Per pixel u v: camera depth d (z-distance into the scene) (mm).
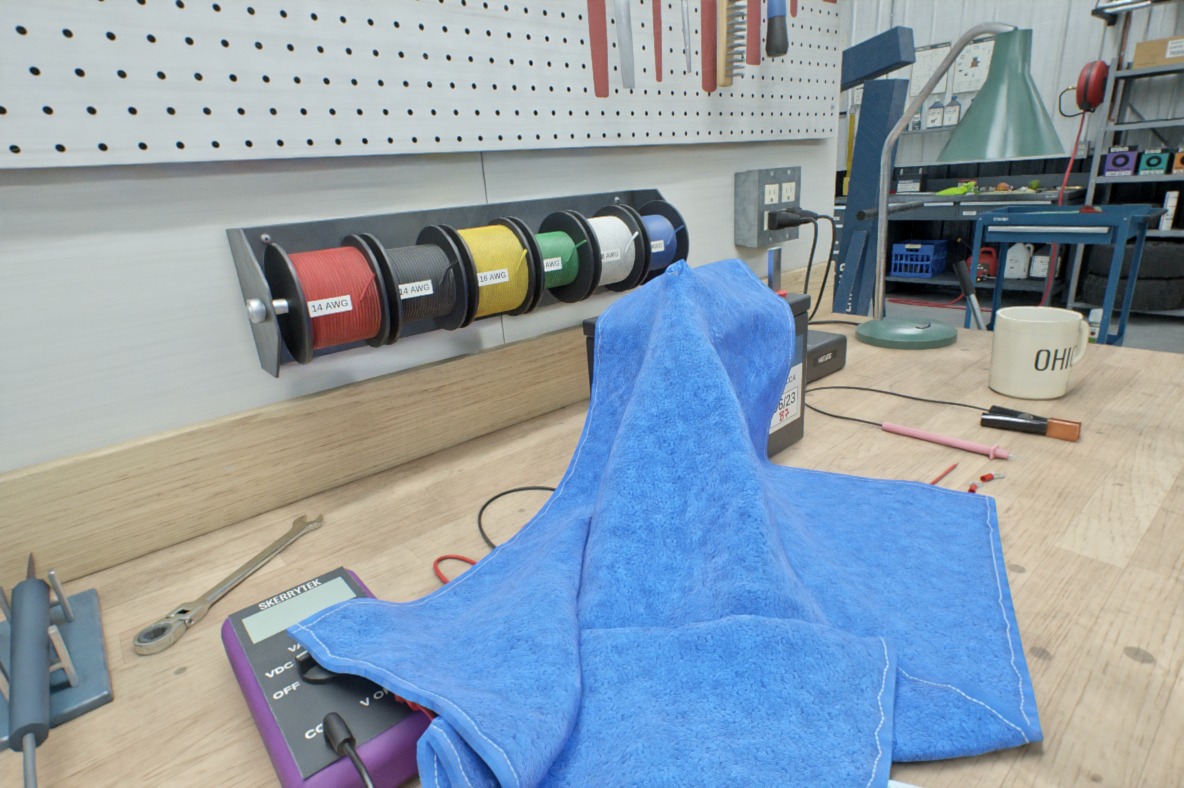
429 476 655
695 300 507
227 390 578
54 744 357
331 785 285
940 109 5033
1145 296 4021
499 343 761
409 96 611
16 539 486
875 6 5314
